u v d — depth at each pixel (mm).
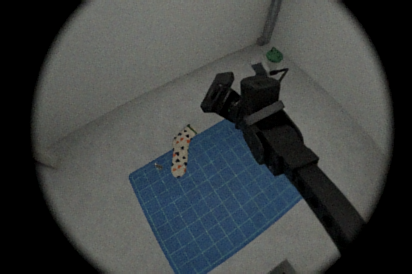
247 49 945
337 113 749
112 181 605
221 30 749
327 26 625
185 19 606
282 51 924
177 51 709
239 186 600
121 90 698
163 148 668
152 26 556
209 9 625
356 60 592
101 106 697
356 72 619
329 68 726
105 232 522
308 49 772
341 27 573
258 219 548
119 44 537
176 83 824
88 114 684
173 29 613
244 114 321
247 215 555
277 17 822
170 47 672
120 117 734
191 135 691
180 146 666
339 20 563
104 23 453
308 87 819
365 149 663
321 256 484
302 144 231
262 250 505
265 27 886
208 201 576
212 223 544
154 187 596
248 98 281
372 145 672
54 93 512
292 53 871
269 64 573
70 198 568
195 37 702
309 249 499
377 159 640
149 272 471
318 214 183
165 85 818
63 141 677
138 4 468
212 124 719
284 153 223
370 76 568
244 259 494
